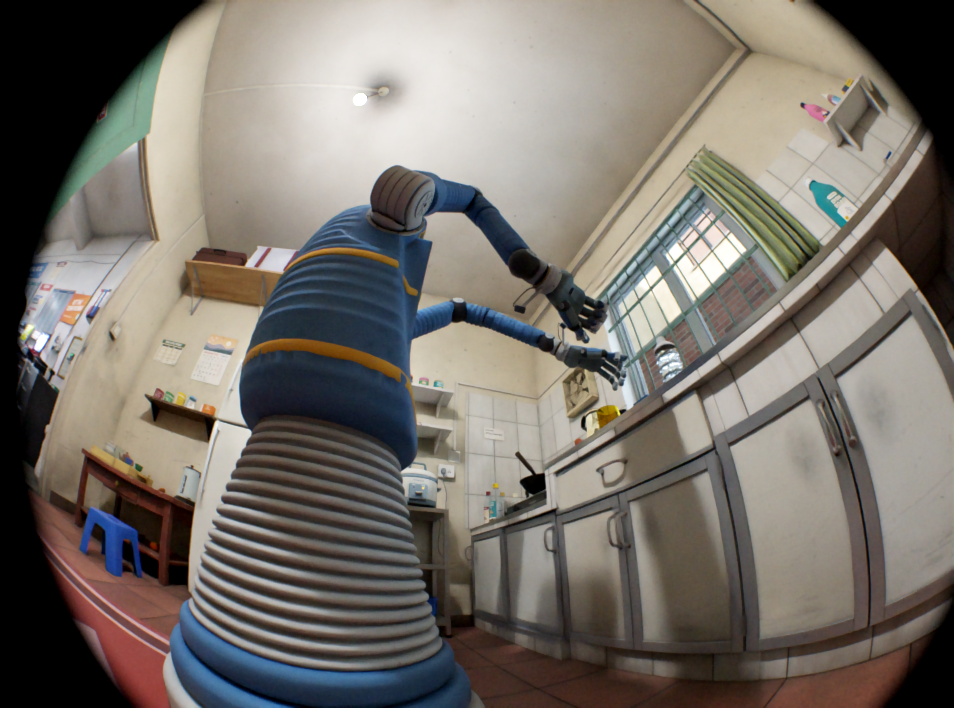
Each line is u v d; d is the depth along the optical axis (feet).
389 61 3.500
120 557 1.144
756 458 1.672
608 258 6.924
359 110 4.373
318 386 1.332
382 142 5.198
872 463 0.849
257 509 1.019
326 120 4.351
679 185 4.824
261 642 0.633
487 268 8.721
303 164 5.137
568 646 2.867
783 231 2.592
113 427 2.892
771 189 2.897
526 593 3.963
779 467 1.486
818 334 1.351
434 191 2.034
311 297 1.461
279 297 1.489
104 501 2.105
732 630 1.333
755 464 1.669
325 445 1.339
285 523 1.000
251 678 0.468
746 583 1.413
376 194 1.807
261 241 6.644
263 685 0.474
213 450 3.254
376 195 1.812
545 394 8.673
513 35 3.285
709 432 2.084
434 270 8.636
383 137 5.095
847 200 1.017
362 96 3.255
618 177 6.266
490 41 3.399
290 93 3.414
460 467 7.028
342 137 4.844
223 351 5.541
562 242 8.028
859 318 1.035
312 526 1.057
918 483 0.491
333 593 0.934
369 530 1.260
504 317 4.342
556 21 2.943
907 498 0.544
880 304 0.864
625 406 5.672
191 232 4.854
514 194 6.758
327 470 1.261
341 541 1.123
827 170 1.863
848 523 0.892
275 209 5.946
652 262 6.007
